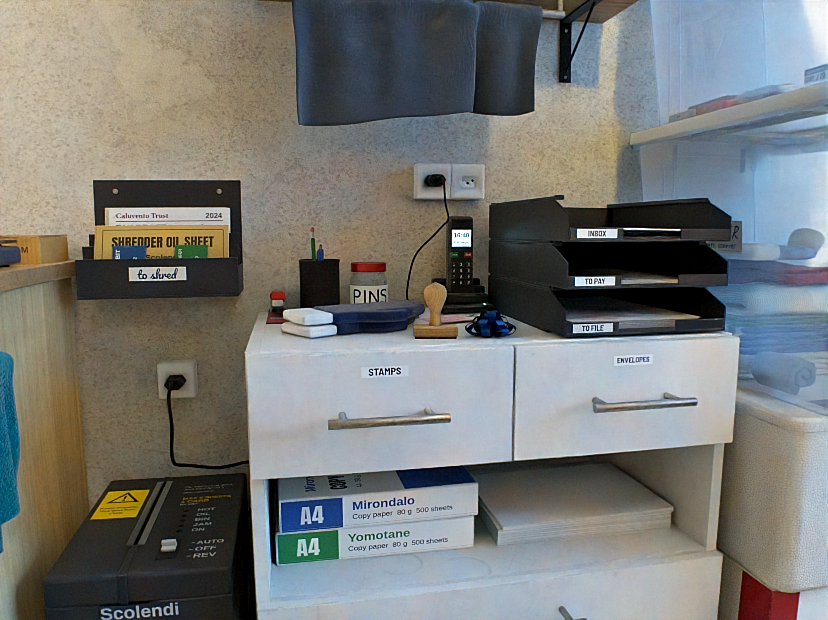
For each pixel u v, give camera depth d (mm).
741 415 946
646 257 1115
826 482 855
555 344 846
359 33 980
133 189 1112
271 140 1151
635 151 1292
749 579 933
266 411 778
